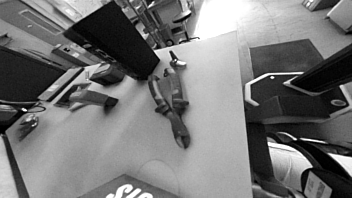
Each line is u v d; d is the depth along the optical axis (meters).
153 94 0.167
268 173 0.126
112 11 0.143
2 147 0.351
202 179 0.098
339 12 0.901
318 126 0.639
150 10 1.691
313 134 0.628
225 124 0.118
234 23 1.661
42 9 2.446
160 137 0.141
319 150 0.225
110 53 0.151
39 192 0.169
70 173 0.167
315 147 0.234
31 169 0.214
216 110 0.132
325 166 0.212
